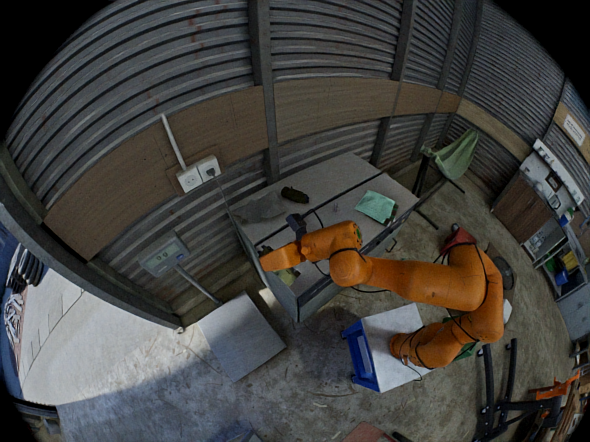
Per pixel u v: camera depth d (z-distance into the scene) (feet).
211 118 1.874
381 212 2.946
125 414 2.787
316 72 2.355
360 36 1.910
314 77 2.365
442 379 3.635
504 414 2.249
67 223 1.217
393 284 1.391
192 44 1.039
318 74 2.374
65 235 1.255
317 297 3.127
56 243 1.144
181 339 4.182
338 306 4.728
